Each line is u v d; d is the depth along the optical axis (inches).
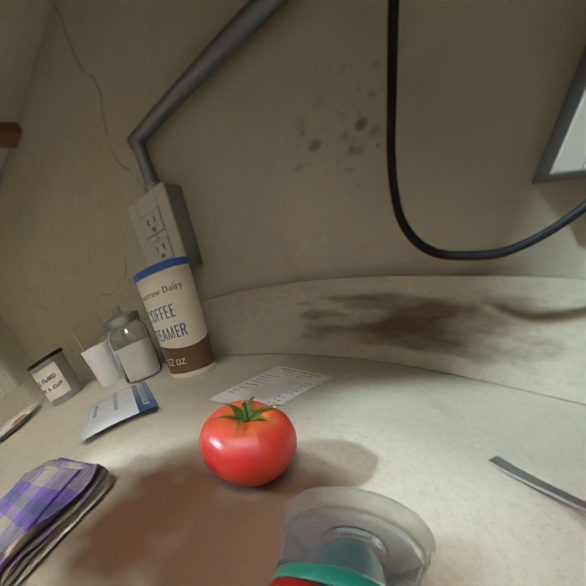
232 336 11.12
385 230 3.19
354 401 6.10
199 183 4.55
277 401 7.35
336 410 6.12
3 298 17.18
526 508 2.26
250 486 5.06
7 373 25.12
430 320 4.34
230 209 5.19
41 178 5.45
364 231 3.61
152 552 5.55
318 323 7.66
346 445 5.20
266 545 4.60
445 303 3.55
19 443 17.85
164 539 5.64
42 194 6.39
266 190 3.96
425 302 4.01
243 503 5.39
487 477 3.00
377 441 4.88
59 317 17.09
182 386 11.18
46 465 9.94
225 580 4.53
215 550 4.98
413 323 4.88
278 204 4.26
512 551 2.19
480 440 3.45
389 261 3.95
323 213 3.82
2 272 13.67
